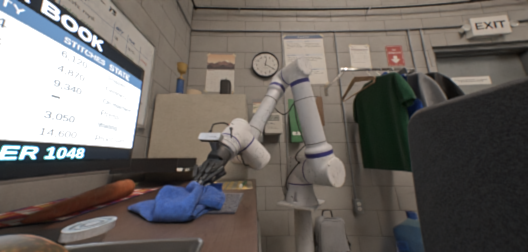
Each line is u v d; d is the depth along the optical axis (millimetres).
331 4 2002
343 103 1712
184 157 1073
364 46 1885
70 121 347
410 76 1264
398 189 1562
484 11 1996
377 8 1932
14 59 282
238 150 637
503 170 239
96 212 437
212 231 296
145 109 1062
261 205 1502
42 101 308
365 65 1834
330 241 1284
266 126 1548
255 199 520
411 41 1888
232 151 606
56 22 334
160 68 1263
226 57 1817
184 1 1725
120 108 462
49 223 385
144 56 1067
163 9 1330
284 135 1648
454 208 290
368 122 1435
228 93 1242
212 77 1761
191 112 1139
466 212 274
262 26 1917
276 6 1981
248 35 1887
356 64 1835
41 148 307
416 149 367
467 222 273
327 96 1747
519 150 229
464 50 1928
